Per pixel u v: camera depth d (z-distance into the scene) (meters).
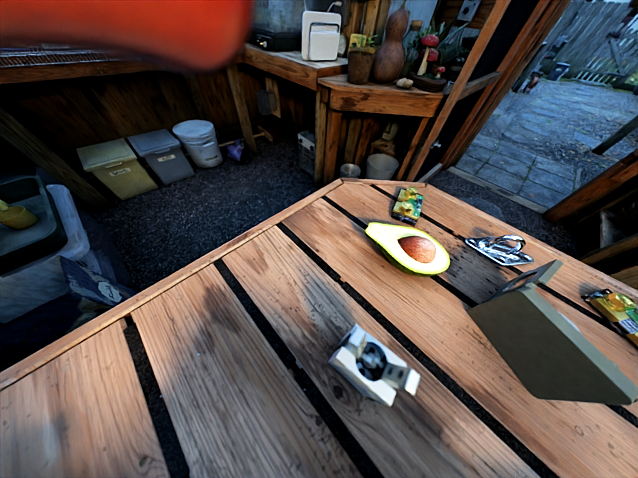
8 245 0.709
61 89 1.141
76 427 0.137
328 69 1.004
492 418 0.156
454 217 0.307
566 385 0.144
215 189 1.504
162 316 0.187
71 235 0.751
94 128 1.320
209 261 0.229
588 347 0.135
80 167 1.410
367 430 0.146
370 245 0.260
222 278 0.215
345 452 0.138
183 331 0.180
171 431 0.140
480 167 2.003
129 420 0.141
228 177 1.622
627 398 0.119
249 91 1.949
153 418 0.143
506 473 0.137
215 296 0.202
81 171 1.425
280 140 2.094
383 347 0.126
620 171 1.154
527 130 2.804
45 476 0.123
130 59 0.975
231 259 0.232
